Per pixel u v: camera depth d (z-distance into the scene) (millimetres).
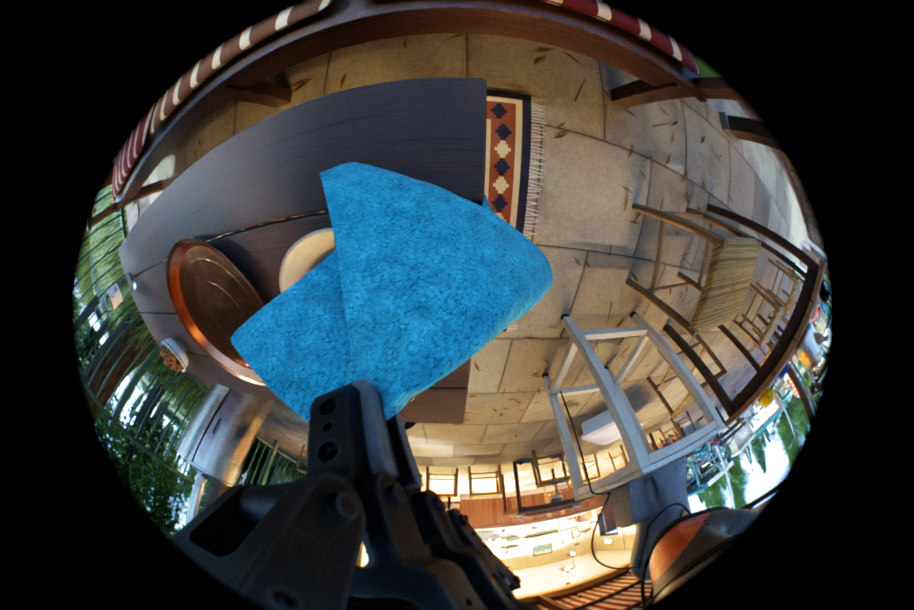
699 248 574
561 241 633
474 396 1114
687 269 642
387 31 115
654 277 545
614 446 1987
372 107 122
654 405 1376
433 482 2649
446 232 123
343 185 130
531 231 620
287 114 110
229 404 800
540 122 412
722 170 315
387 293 102
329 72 275
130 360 632
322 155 146
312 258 178
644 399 1275
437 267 110
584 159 467
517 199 558
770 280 546
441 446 1590
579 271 691
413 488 53
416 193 132
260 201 165
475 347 95
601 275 695
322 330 103
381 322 94
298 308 108
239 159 128
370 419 56
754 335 924
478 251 123
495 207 576
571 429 1461
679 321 451
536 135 439
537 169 503
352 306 103
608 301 759
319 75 275
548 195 549
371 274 109
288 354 89
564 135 427
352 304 104
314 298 115
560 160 480
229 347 301
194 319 263
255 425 912
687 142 315
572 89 320
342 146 143
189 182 121
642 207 488
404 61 287
